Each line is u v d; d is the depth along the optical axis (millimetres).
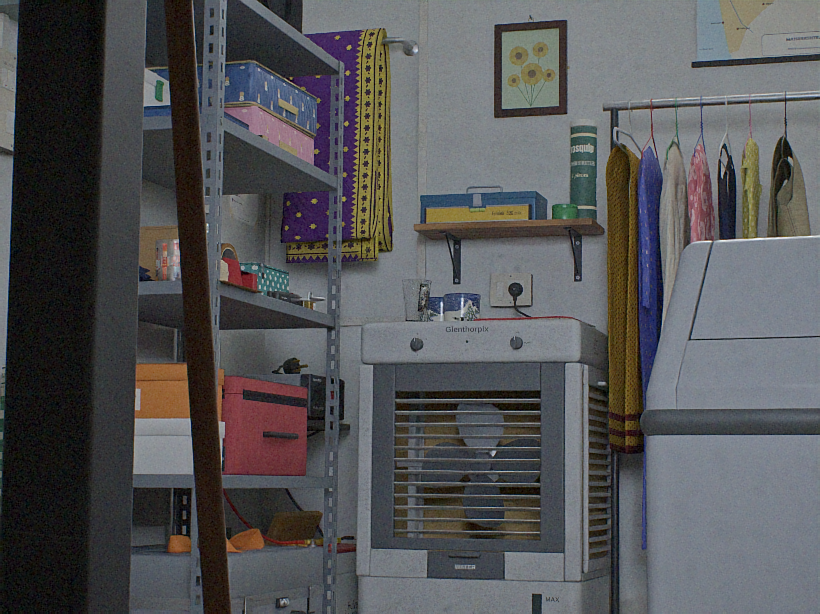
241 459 3706
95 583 364
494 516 4327
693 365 1952
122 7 382
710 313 2009
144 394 3494
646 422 1944
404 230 4831
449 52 4848
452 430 4651
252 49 4028
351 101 4738
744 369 1922
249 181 4121
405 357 4279
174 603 3501
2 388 3370
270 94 3923
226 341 4646
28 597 362
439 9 4870
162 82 3712
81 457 362
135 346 385
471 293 4467
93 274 367
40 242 370
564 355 4160
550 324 4179
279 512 4437
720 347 1961
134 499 4079
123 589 377
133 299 384
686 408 1928
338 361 4181
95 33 372
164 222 4274
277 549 3888
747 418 1891
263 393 3836
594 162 4624
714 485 1906
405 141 4859
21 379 368
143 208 4158
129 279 383
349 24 4947
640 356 4349
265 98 3896
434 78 4853
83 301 366
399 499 4552
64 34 374
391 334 4295
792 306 1975
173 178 4091
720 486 1903
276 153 3810
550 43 4752
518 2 4803
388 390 4282
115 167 377
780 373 1900
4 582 364
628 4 4709
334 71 4235
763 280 2024
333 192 4239
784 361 1912
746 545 1884
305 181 4112
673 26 4665
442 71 4848
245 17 3750
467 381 4224
